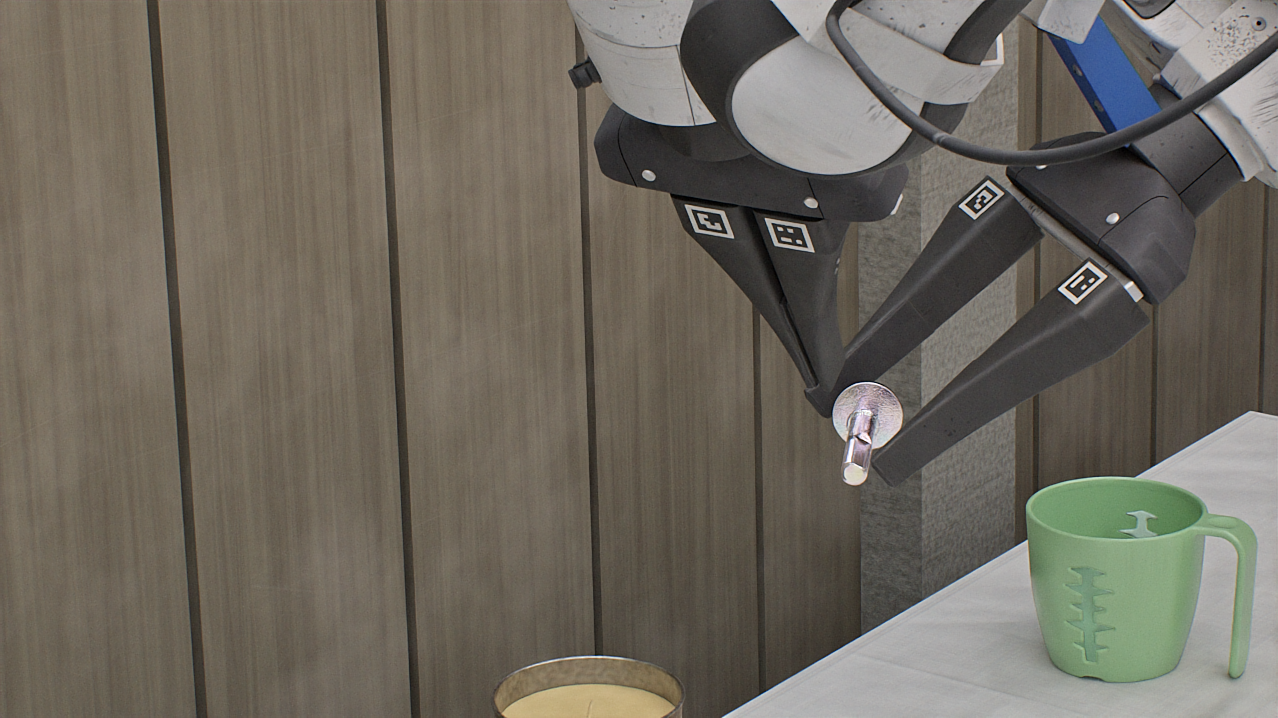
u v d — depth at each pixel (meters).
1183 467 2.123
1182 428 2.371
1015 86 2.047
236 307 1.618
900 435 1.605
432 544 1.760
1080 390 2.253
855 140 1.245
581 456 1.845
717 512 1.953
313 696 1.707
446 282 1.734
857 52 1.212
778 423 1.987
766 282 1.519
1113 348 1.590
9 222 1.499
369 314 1.693
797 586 2.030
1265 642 1.877
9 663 1.542
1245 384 2.433
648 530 1.904
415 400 1.731
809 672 1.856
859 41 1.210
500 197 1.757
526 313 1.789
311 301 1.658
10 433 1.520
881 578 2.074
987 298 2.062
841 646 2.078
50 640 1.560
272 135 1.618
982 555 2.107
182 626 1.625
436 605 1.770
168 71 1.559
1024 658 1.866
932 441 1.610
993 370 1.595
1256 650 1.868
